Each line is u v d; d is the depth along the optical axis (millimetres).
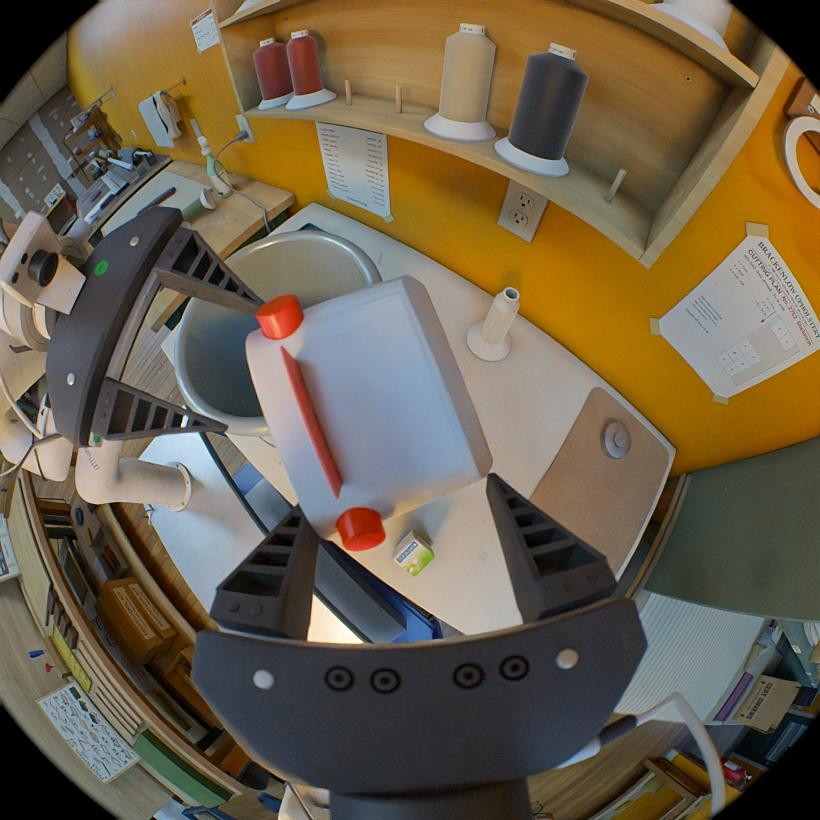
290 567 96
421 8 144
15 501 412
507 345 606
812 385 163
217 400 347
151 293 123
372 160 505
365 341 126
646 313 403
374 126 297
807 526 135
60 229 2214
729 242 197
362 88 329
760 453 333
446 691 52
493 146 275
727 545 314
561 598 77
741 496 343
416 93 305
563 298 524
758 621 359
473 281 666
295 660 59
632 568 738
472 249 581
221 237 723
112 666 352
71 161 1447
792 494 201
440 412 129
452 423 131
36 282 51
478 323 621
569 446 558
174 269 123
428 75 263
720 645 370
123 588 827
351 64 281
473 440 148
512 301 464
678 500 561
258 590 100
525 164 253
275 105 340
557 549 96
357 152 502
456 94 222
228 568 544
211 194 752
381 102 324
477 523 519
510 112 267
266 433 292
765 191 100
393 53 240
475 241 557
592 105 189
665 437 574
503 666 56
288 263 409
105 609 685
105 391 98
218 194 779
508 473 546
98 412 95
